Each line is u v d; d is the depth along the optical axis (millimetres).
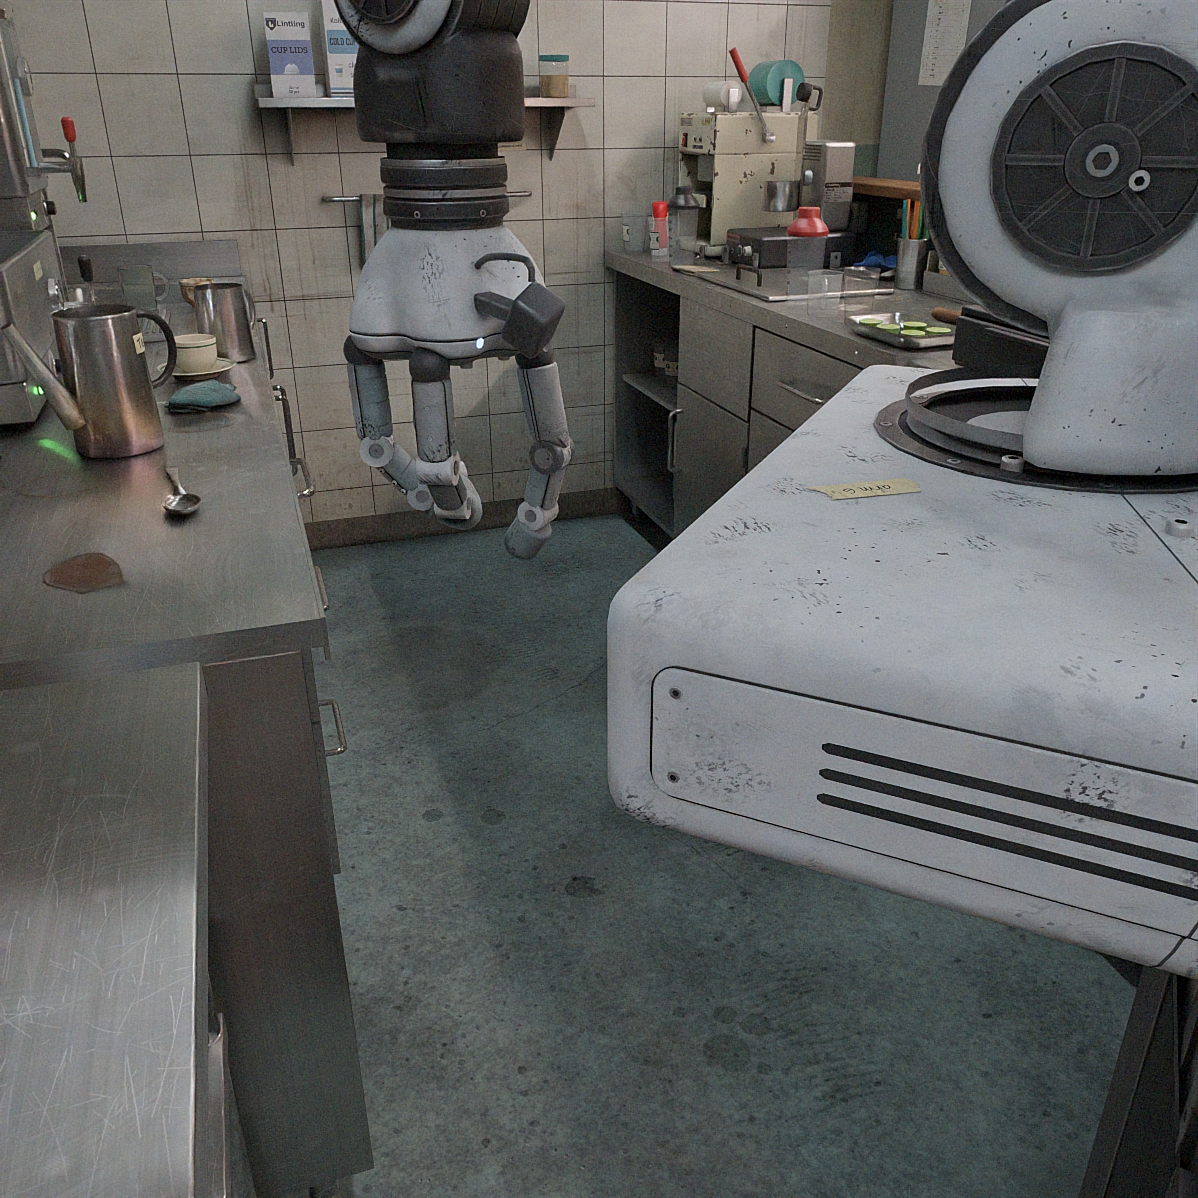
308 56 2755
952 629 268
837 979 1752
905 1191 1409
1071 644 260
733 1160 1452
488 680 2669
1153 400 346
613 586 3189
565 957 1799
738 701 283
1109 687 245
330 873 1113
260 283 3078
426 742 2410
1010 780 258
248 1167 1108
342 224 3086
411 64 455
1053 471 376
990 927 1862
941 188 364
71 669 938
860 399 478
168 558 1128
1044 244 347
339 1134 1268
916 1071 1585
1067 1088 1556
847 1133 1489
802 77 3099
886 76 3412
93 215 2873
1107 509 347
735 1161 1450
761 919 1882
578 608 3050
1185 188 326
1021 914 273
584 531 3603
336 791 2238
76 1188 471
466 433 3462
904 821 275
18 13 2646
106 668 948
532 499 540
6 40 1997
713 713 288
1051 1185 1417
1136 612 277
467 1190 1413
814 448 410
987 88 343
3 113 1933
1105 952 269
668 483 3628
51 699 860
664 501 3462
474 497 560
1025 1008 1694
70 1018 559
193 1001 569
